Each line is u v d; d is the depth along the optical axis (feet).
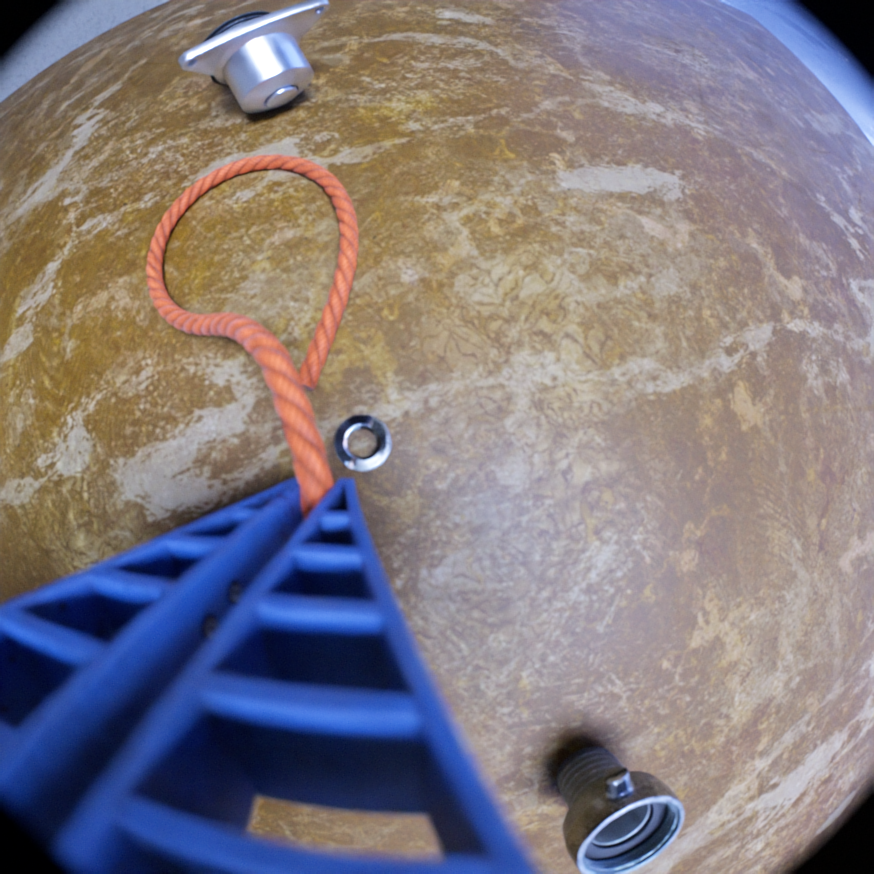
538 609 0.506
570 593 0.511
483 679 0.487
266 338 0.350
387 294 0.576
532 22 0.759
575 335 0.575
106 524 0.502
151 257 0.549
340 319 0.550
